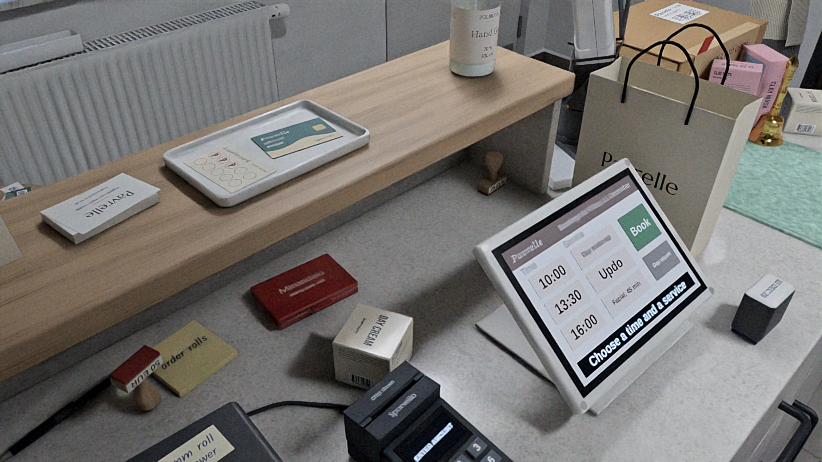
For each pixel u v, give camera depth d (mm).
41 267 547
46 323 495
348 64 2720
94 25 1949
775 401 701
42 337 492
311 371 706
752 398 682
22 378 676
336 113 746
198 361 705
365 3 2640
